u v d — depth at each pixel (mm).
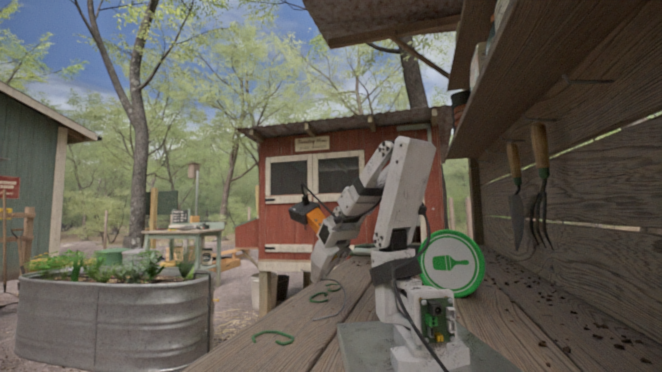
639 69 380
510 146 802
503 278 744
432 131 2578
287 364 347
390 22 1674
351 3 1546
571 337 401
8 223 5153
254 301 3239
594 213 496
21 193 5341
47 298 2218
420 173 363
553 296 585
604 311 481
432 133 2576
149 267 2217
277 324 472
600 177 474
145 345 1990
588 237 517
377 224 373
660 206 357
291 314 517
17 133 5327
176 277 2568
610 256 459
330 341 420
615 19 398
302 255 2797
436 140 2562
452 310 286
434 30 1624
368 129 2735
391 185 356
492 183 1196
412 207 373
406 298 338
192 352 2084
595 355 351
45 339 2186
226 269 5579
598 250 490
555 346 376
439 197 2513
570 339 395
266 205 2947
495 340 397
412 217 379
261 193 2976
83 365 2068
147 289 2027
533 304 540
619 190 430
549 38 439
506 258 1035
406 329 345
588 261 521
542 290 629
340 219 435
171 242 4631
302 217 492
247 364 349
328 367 338
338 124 2734
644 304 392
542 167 609
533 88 623
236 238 3143
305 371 334
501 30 422
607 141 452
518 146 860
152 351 1982
